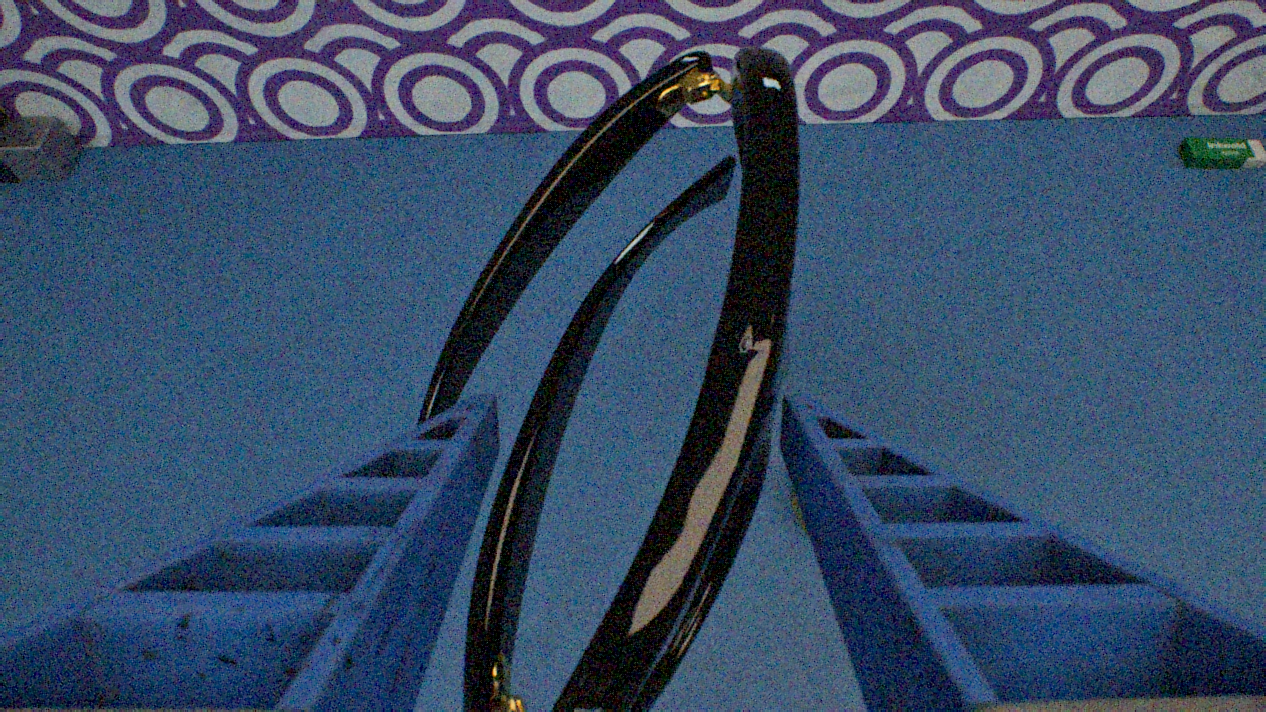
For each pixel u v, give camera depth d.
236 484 0.489
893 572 0.076
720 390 0.118
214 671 0.071
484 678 0.124
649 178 0.615
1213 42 0.579
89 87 0.597
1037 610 0.071
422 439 0.113
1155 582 0.074
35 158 0.609
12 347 0.547
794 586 0.449
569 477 0.487
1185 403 0.504
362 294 0.563
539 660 0.431
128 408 0.519
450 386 0.154
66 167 0.629
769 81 0.134
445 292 0.563
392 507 0.096
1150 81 0.610
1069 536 0.083
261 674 0.072
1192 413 0.500
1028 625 0.072
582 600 0.448
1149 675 0.074
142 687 0.072
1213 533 0.459
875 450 0.109
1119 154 0.618
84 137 0.640
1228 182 0.601
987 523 0.086
